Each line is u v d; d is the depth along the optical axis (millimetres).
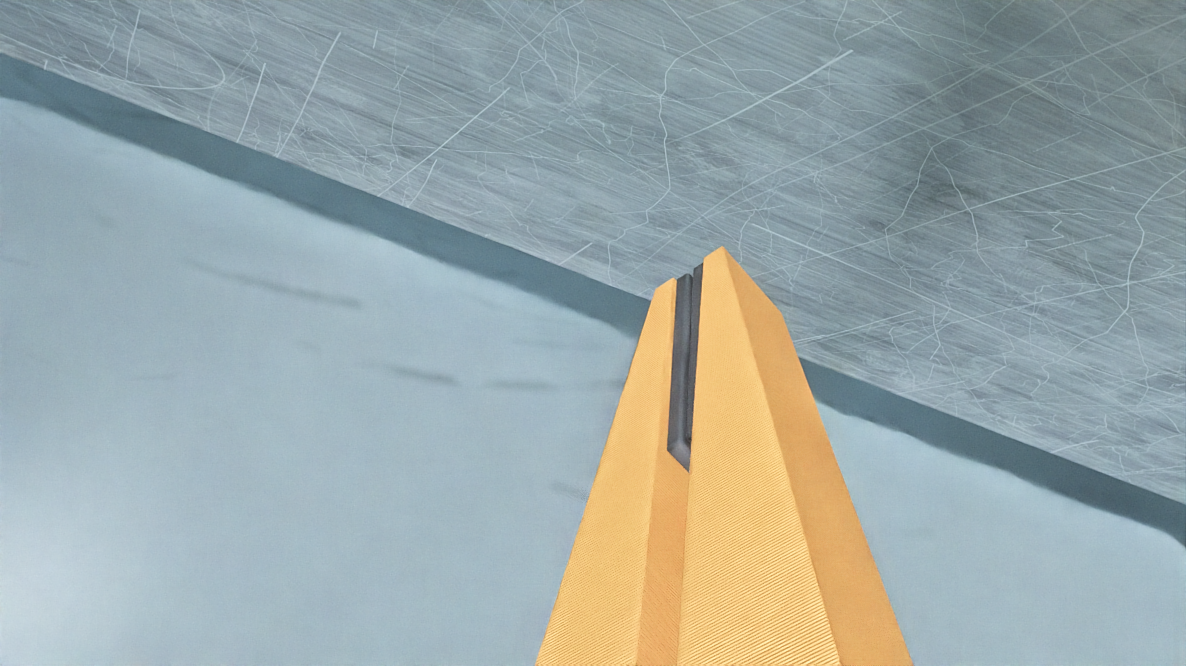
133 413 609
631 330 665
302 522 616
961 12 318
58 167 621
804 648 116
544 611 632
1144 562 701
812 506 136
